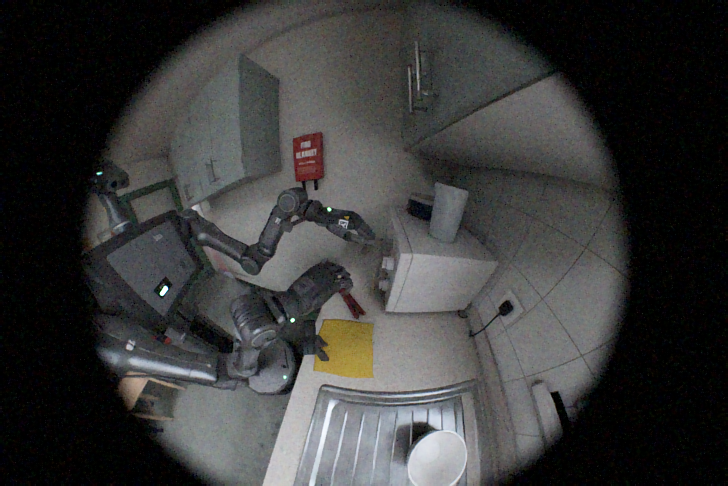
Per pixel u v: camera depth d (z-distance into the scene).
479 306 0.334
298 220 0.305
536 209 0.119
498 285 0.259
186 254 0.237
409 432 0.113
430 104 0.130
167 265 0.146
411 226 0.424
